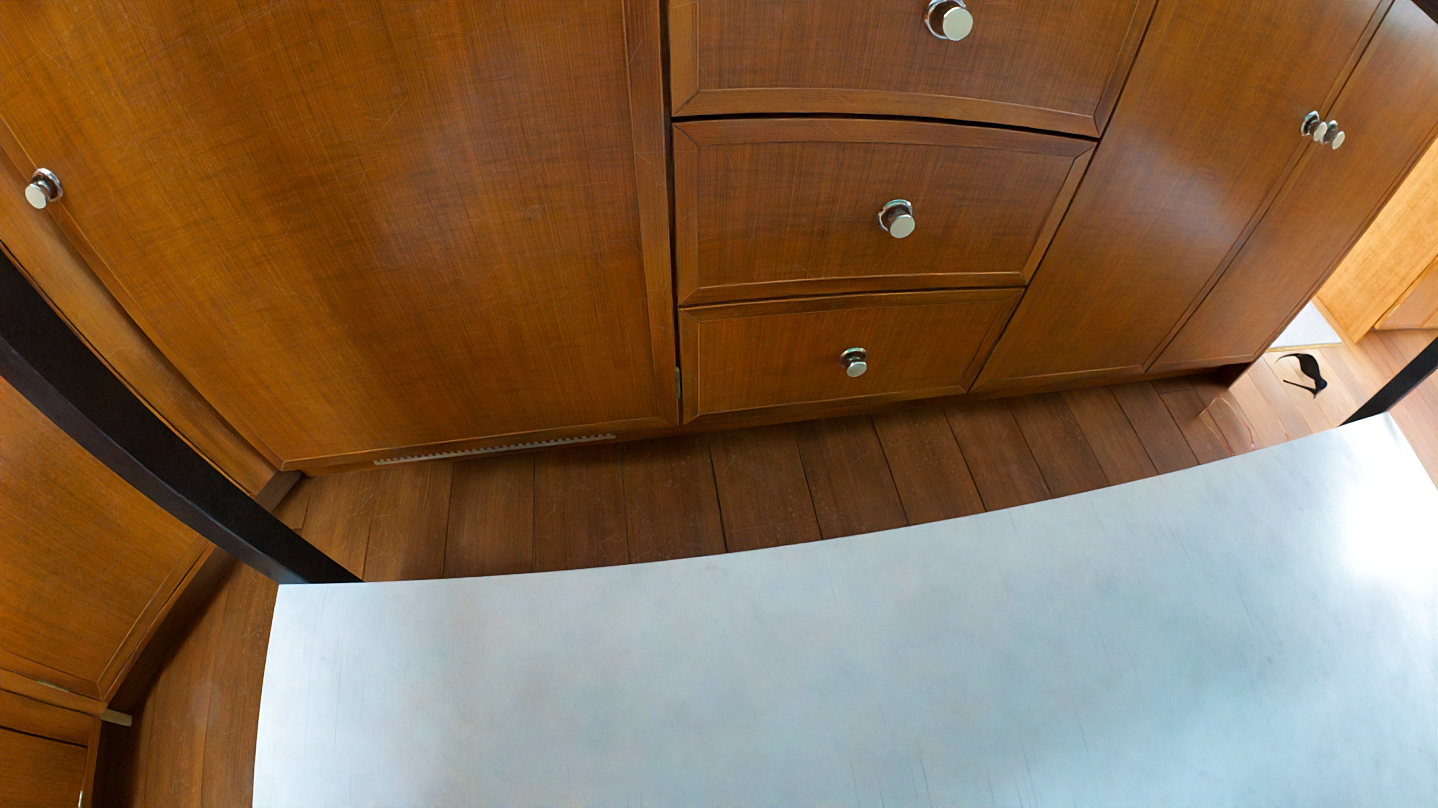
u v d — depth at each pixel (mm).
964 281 572
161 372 478
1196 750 349
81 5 179
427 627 443
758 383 682
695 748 392
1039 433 842
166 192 325
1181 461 804
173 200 333
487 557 725
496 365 588
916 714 402
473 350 563
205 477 337
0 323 156
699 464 813
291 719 383
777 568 480
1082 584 458
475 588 467
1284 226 515
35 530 352
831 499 778
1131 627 428
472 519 759
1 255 152
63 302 337
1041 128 411
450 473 802
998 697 404
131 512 479
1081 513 503
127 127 267
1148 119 397
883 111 397
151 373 466
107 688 461
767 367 659
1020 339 675
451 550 730
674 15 319
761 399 711
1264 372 943
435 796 360
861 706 408
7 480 313
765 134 407
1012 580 466
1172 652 408
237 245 391
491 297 508
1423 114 318
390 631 439
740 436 841
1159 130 407
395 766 371
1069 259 557
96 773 428
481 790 366
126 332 420
